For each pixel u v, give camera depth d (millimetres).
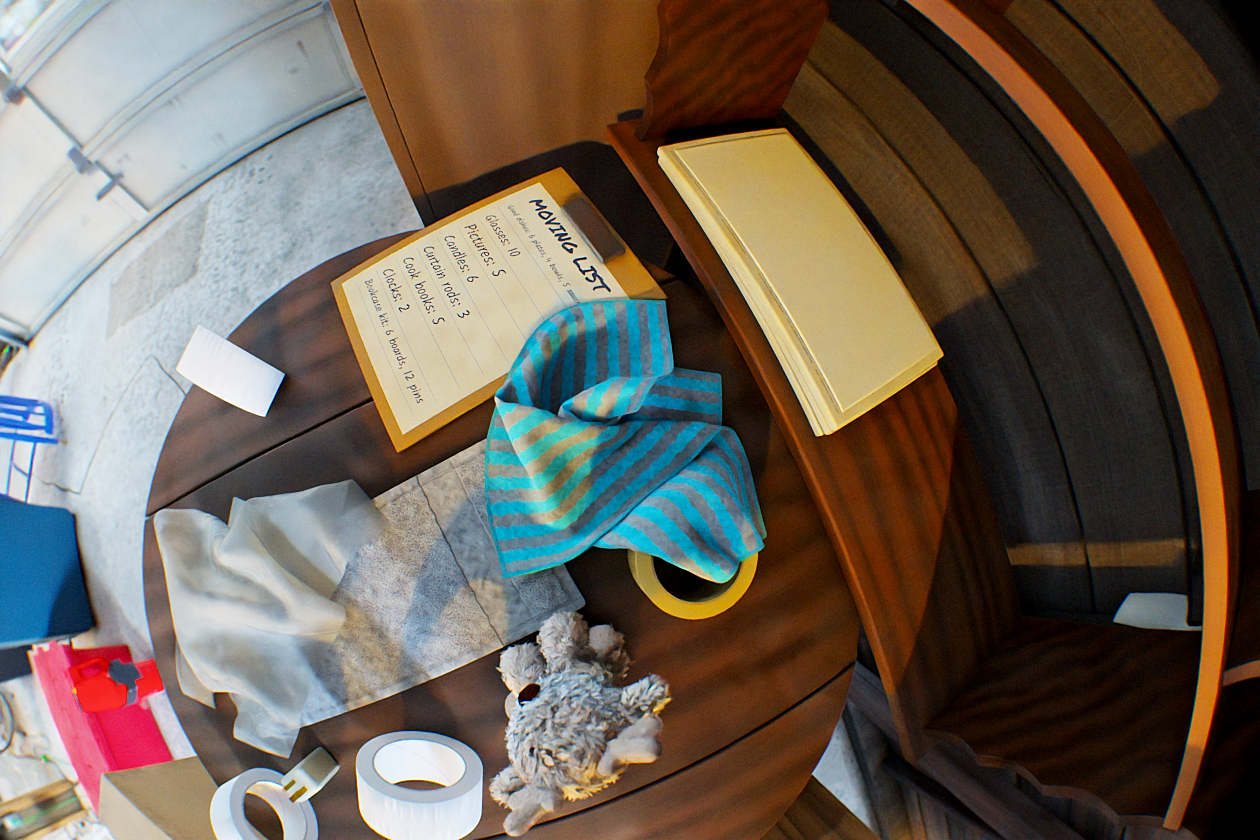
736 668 329
